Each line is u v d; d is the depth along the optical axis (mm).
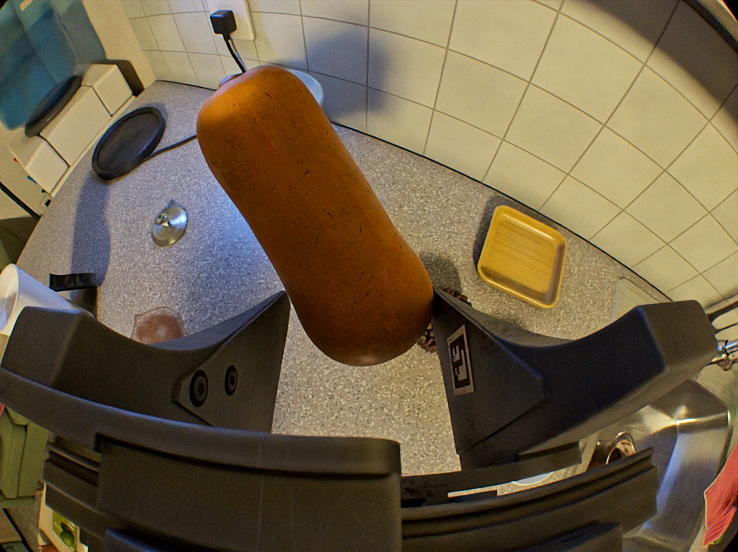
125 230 447
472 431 94
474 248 439
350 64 391
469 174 477
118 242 439
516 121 349
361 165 486
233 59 462
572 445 66
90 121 521
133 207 462
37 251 434
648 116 227
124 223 452
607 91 240
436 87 366
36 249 436
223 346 77
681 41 129
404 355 388
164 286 414
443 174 483
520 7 217
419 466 340
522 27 237
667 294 411
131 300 405
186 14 382
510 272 423
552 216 452
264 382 110
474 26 264
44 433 891
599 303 412
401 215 455
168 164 493
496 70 301
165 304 405
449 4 253
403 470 339
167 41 461
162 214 426
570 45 223
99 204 467
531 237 443
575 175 363
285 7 331
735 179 181
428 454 346
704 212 252
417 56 336
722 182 201
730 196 202
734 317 310
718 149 179
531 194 441
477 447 92
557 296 394
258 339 104
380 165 486
